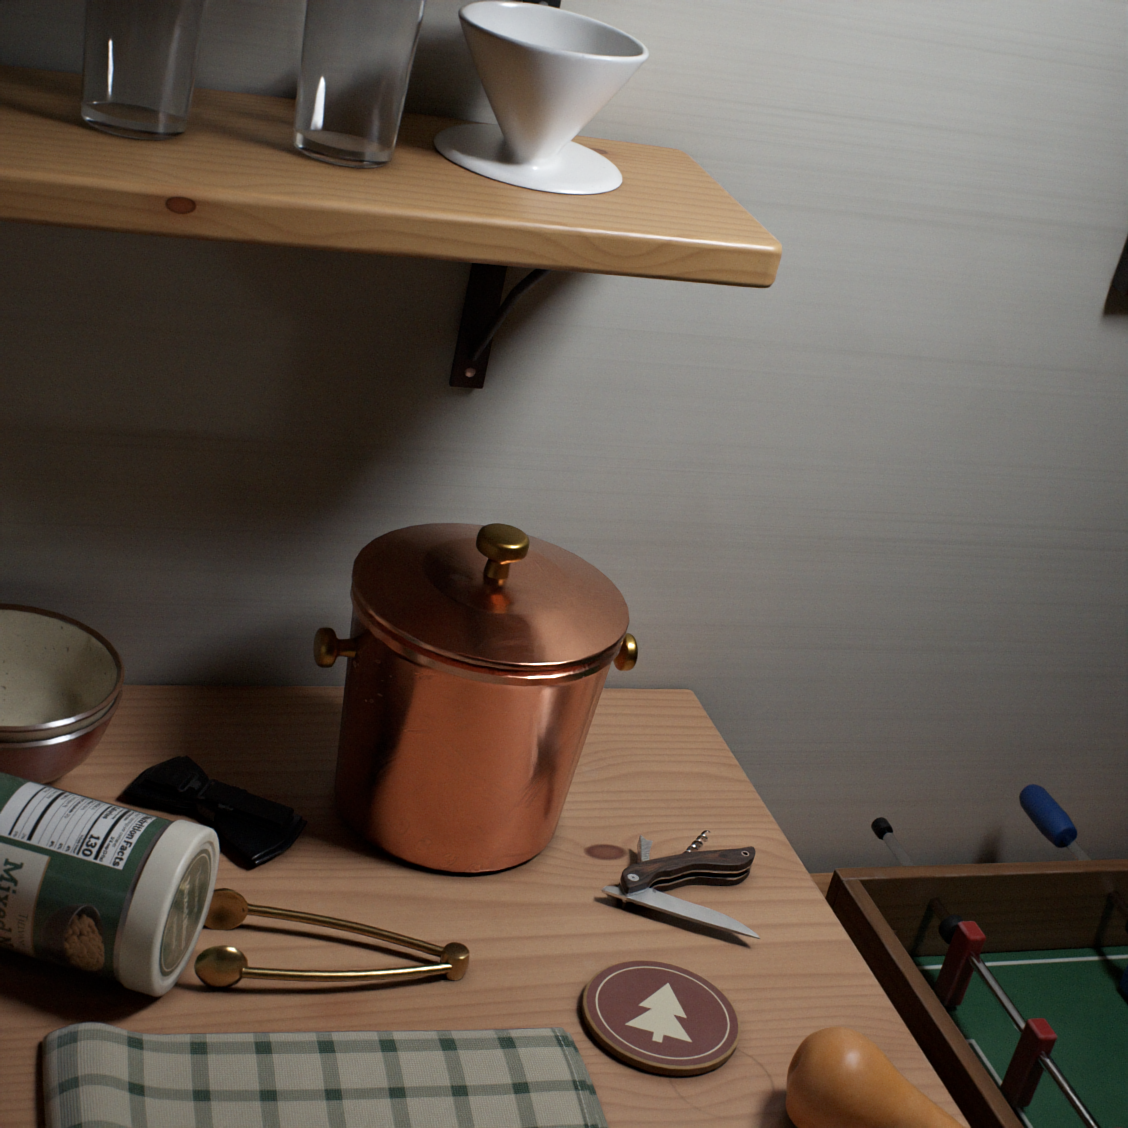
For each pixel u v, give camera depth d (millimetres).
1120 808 1867
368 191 1138
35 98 1152
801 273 1461
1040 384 1584
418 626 1249
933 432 1574
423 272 1363
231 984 1183
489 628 1257
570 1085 1168
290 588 1454
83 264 1283
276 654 1479
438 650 1238
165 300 1313
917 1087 1248
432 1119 1123
